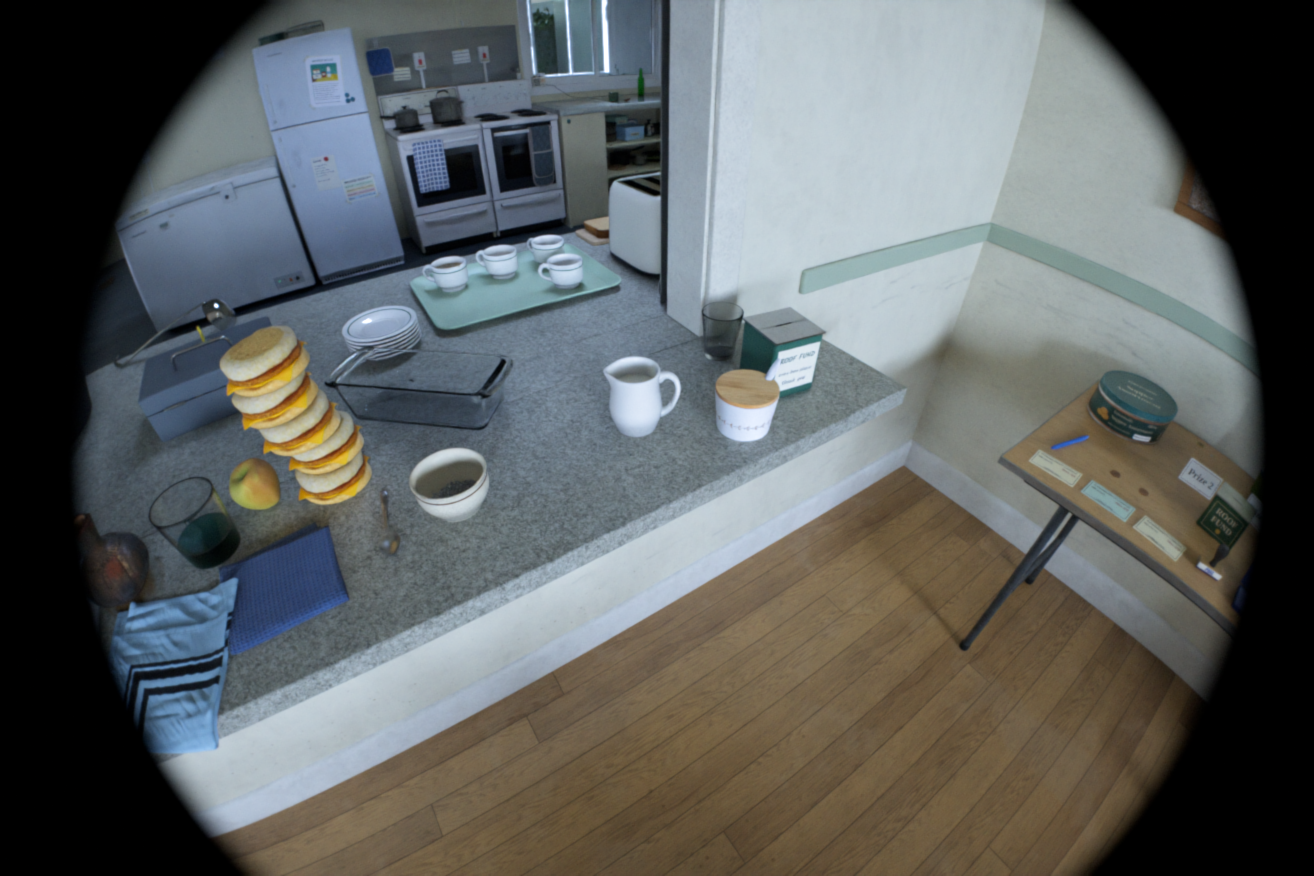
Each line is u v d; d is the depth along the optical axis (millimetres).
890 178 1138
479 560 642
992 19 1027
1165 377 1226
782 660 1483
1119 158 1130
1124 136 1094
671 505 720
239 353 568
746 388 802
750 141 862
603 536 674
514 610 1230
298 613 564
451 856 1089
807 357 878
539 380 949
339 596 585
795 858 1102
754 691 1414
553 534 675
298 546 639
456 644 1179
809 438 836
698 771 1255
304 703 1005
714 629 1558
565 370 975
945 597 1639
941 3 927
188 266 2874
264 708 502
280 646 541
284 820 1104
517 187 3924
